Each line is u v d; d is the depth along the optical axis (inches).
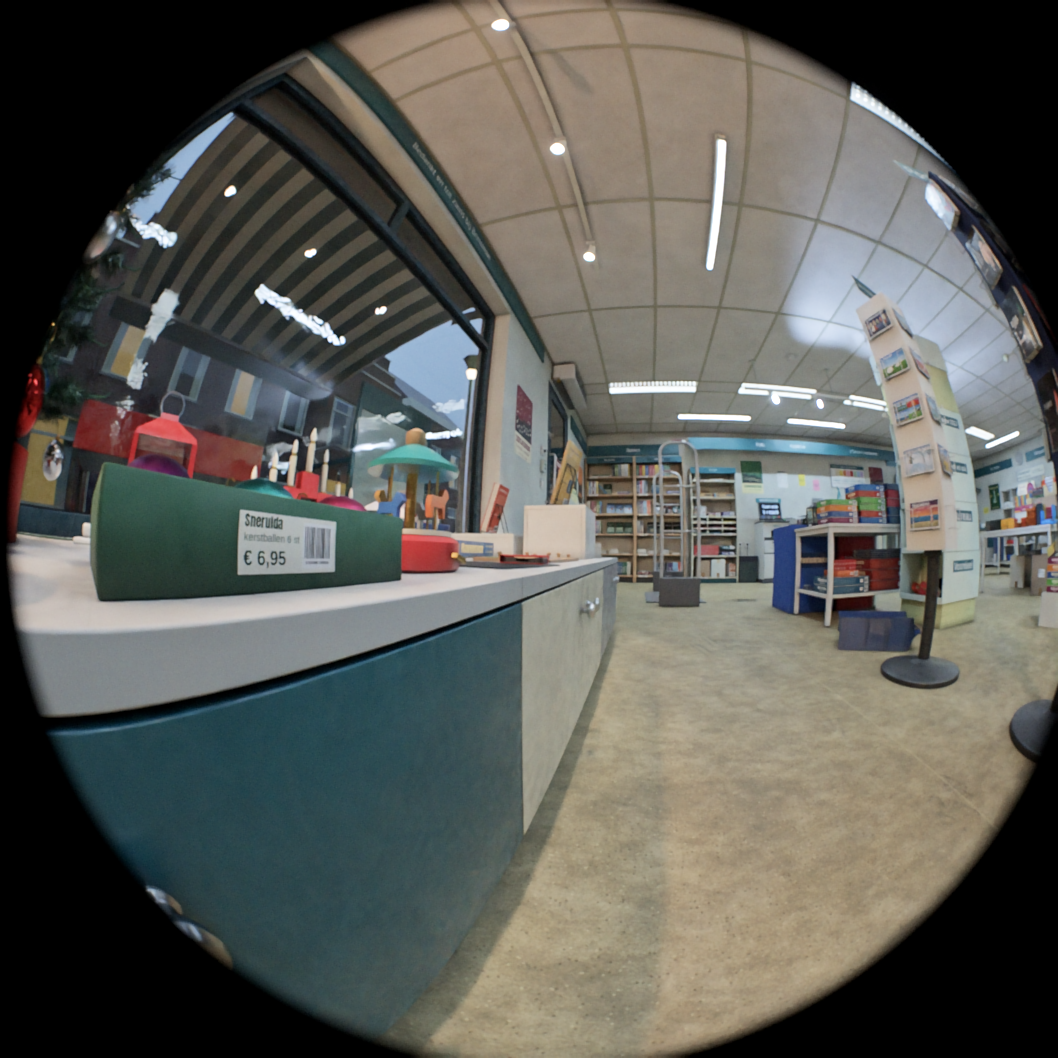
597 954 6.25
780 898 6.75
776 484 203.63
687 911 8.25
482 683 10.29
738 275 74.57
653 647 63.43
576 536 54.28
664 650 60.89
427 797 6.62
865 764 15.02
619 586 190.09
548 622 18.38
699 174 41.59
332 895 2.72
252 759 2.71
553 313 107.77
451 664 8.53
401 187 40.32
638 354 132.62
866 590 62.07
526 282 90.77
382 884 4.06
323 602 5.06
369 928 2.91
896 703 21.67
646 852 13.82
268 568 5.14
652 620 90.84
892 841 5.61
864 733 19.45
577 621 27.31
